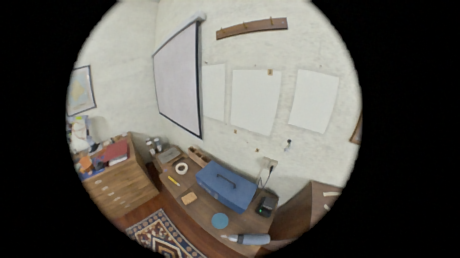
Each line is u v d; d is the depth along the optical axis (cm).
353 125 13.3
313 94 25.8
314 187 24.0
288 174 40.4
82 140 49.4
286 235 15.7
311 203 18.0
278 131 40.8
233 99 53.1
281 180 44.1
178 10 56.8
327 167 23.5
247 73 43.1
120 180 54.6
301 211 20.8
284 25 22.4
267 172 50.2
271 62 33.9
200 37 53.4
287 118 36.3
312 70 23.3
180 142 127.1
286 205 38.6
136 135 122.5
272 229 30.3
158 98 127.7
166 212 75.5
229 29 38.3
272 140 44.0
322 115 24.6
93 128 64.7
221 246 41.4
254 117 47.8
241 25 33.7
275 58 32.1
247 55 39.8
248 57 39.9
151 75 122.6
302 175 34.2
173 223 63.5
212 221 32.5
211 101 64.8
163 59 87.6
